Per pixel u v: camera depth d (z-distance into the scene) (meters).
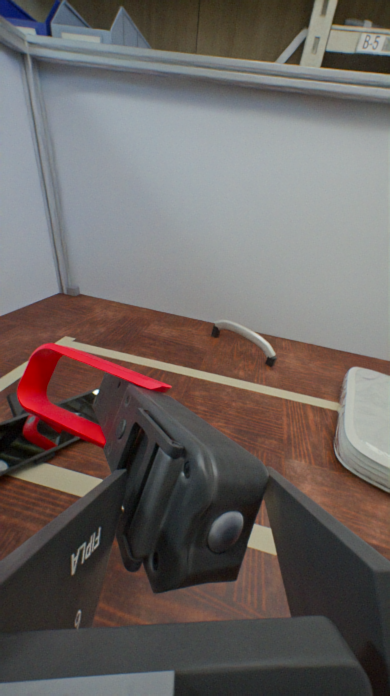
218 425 0.450
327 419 0.505
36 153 0.660
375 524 0.340
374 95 0.493
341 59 0.595
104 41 0.589
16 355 0.537
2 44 0.542
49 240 0.768
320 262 0.678
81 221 0.752
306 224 0.642
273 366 0.647
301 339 0.794
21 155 0.630
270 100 0.546
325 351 0.764
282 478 0.094
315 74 0.495
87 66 0.576
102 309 0.792
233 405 0.500
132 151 0.641
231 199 0.648
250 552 0.292
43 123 0.641
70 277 0.850
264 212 0.648
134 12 0.867
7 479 0.322
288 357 0.699
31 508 0.299
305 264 0.687
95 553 0.075
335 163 0.575
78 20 0.659
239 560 0.091
